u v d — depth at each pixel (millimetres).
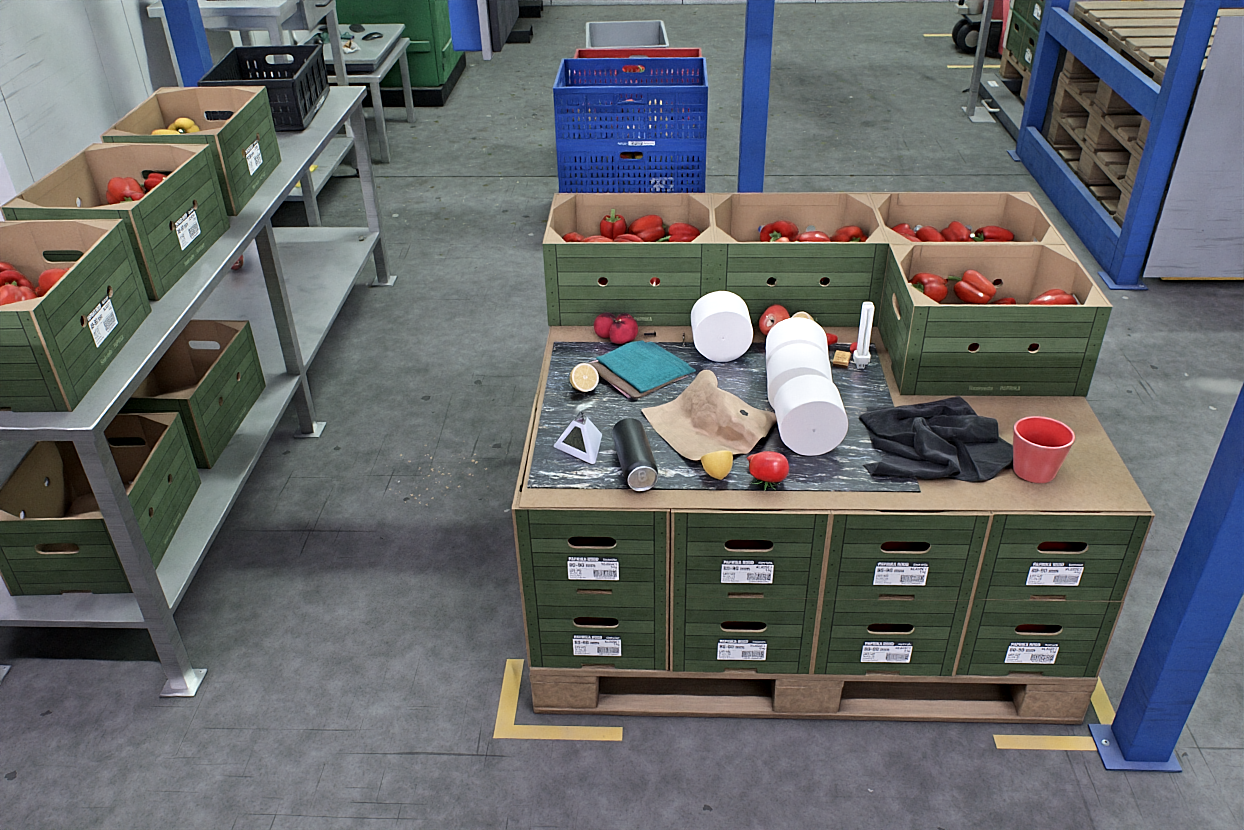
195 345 3223
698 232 2588
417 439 3164
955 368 2202
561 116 4060
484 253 4232
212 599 2609
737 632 2118
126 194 2421
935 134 5282
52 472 2488
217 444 2726
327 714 2304
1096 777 2132
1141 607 2526
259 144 2880
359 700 2334
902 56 6441
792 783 2134
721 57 6498
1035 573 1998
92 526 2205
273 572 2687
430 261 4180
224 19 3873
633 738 2234
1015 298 2427
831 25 7085
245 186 2780
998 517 1924
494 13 1748
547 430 2158
